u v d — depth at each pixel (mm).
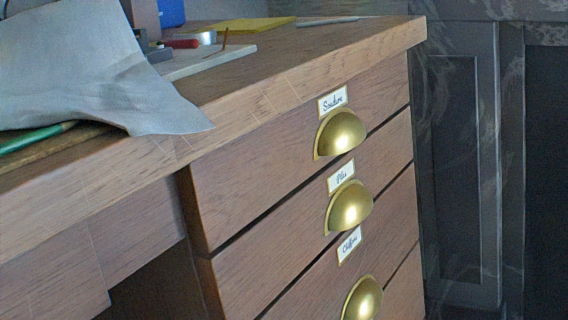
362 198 609
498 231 1057
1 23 445
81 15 425
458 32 973
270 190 477
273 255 481
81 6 428
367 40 601
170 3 798
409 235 813
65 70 408
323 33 655
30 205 236
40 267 262
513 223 1072
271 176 478
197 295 416
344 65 553
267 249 472
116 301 465
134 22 611
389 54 659
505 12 936
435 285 1139
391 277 758
